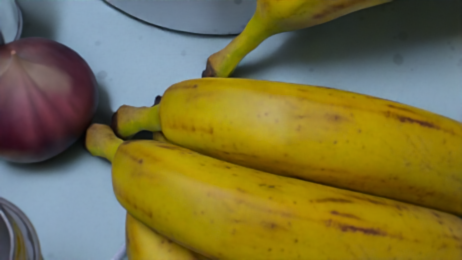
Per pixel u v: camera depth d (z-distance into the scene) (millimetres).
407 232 380
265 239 368
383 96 471
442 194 396
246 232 369
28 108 437
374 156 382
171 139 407
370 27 493
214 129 390
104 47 495
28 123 437
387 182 387
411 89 472
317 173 385
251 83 391
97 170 459
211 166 382
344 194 384
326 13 432
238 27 484
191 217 374
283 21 439
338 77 478
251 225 368
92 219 446
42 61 445
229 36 495
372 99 388
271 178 380
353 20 495
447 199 399
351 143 380
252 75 482
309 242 368
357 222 372
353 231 371
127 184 392
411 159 385
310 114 381
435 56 481
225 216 370
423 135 388
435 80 474
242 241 370
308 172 385
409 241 379
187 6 474
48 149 443
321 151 380
